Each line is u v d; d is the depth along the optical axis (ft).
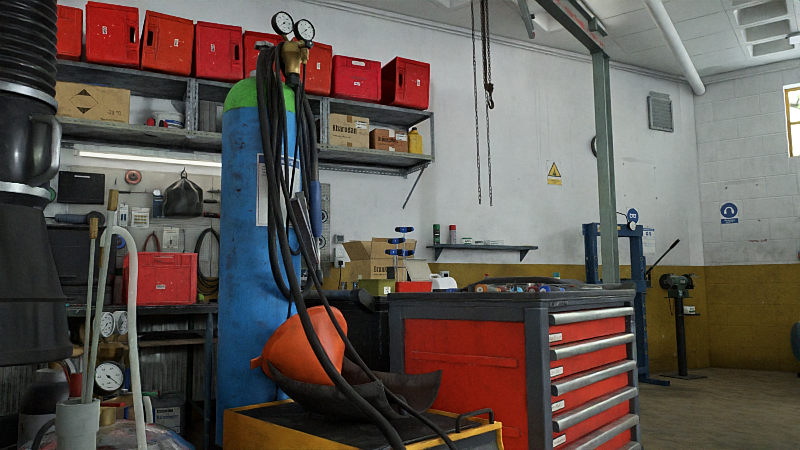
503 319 4.811
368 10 18.294
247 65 14.397
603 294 5.651
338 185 17.351
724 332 23.619
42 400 4.542
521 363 4.723
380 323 6.065
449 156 19.192
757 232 23.221
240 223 5.332
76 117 13.021
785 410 15.479
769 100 23.334
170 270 12.131
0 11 3.030
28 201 3.052
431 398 4.329
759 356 22.857
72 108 13.004
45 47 3.228
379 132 16.372
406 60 16.375
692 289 23.784
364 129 16.201
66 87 12.995
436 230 18.288
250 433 4.486
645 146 23.380
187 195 14.493
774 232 22.888
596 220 21.811
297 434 4.051
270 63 5.497
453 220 19.018
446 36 19.608
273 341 4.629
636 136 23.206
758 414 15.037
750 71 23.804
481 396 4.922
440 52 19.437
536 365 4.595
